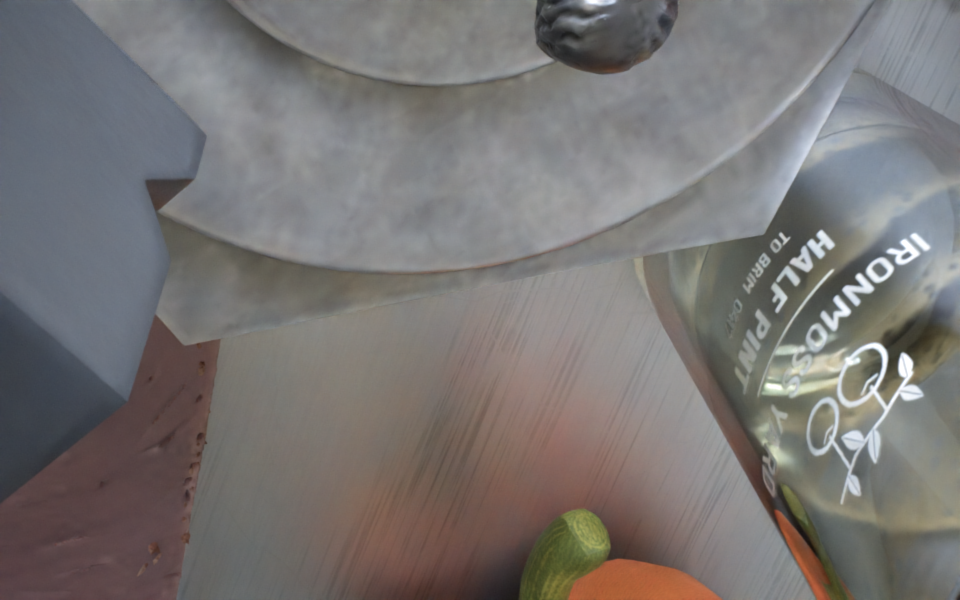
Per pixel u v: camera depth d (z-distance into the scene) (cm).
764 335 24.1
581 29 12.0
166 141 5.2
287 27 16.6
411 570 31.9
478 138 17.9
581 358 30.8
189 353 25.8
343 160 17.6
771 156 19.5
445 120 17.8
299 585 31.4
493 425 30.9
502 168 18.1
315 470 30.4
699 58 18.1
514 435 31.1
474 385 30.4
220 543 30.5
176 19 16.6
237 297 18.5
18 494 26.1
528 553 32.4
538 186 18.3
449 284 19.1
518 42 17.3
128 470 26.4
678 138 18.4
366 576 31.7
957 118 30.6
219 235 17.5
